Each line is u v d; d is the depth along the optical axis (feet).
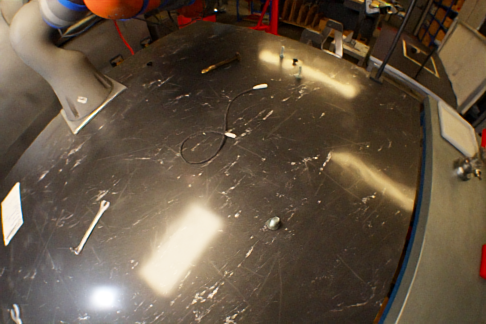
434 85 3.289
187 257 1.117
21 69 1.941
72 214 1.218
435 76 3.575
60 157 1.511
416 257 1.060
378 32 10.839
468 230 1.058
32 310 0.739
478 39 2.129
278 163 1.445
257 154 1.485
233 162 1.452
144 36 4.485
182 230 1.203
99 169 1.432
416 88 3.402
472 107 4.095
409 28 12.735
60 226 1.157
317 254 1.119
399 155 1.485
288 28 9.428
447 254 0.993
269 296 1.001
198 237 1.183
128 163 1.458
